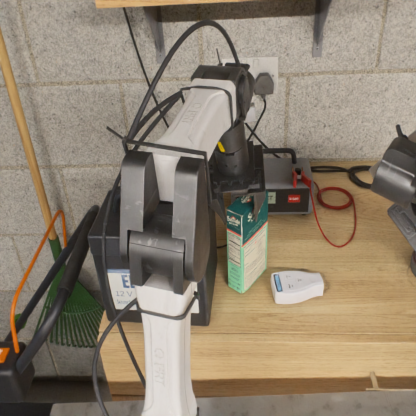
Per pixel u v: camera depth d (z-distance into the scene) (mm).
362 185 1184
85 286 1607
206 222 522
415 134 666
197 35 1140
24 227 1488
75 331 1629
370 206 1127
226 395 930
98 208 1071
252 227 873
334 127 1244
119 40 1156
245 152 762
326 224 1084
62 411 804
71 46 1171
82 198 1415
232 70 647
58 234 1498
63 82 1226
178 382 562
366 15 1090
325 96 1201
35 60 1195
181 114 569
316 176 1241
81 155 1335
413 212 608
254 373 889
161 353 547
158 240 500
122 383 930
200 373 899
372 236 1042
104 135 1297
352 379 880
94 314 1579
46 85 1234
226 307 907
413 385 879
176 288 507
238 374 893
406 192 581
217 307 909
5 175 1387
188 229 484
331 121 1235
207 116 563
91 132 1295
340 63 1153
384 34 1109
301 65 1161
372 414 766
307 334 848
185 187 476
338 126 1241
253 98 1214
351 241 1033
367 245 1020
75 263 918
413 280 932
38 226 1482
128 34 1147
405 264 968
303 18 1102
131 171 492
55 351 1800
